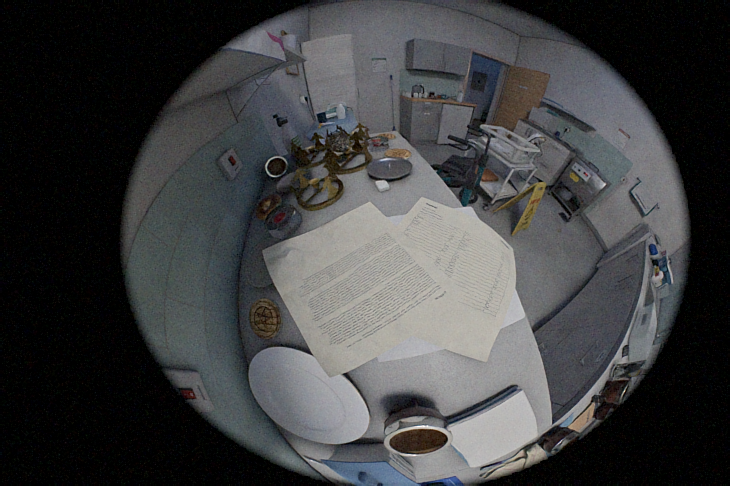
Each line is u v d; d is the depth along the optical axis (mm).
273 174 476
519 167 1123
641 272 284
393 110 2023
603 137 761
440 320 259
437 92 1881
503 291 286
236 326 205
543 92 1126
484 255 330
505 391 166
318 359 194
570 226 1578
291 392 148
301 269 294
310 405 138
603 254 1331
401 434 101
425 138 2254
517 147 964
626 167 619
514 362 203
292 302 258
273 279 261
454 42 868
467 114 1920
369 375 200
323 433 92
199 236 171
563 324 659
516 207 1682
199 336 91
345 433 103
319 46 480
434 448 60
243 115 263
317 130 873
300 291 273
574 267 1243
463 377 197
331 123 929
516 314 259
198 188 162
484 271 310
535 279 1194
